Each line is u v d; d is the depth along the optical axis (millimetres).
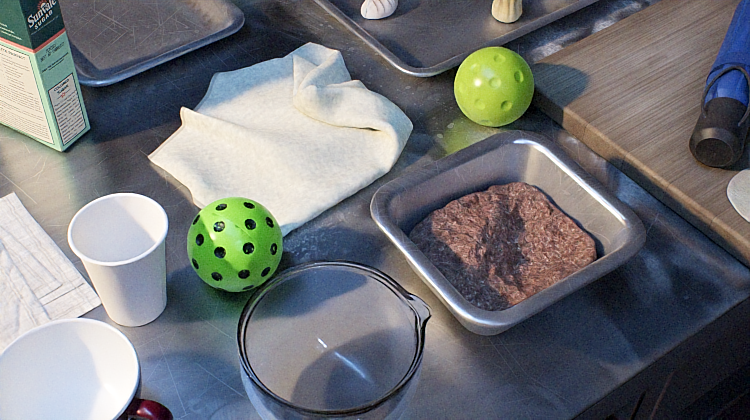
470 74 850
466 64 860
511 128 893
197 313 731
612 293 757
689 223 813
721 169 827
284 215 793
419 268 684
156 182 829
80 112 848
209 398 679
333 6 986
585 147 877
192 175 817
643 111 878
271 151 832
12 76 804
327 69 890
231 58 954
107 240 714
